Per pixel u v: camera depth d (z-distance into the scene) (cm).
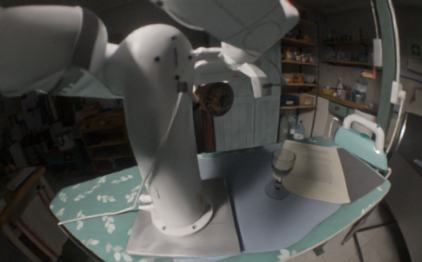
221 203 29.5
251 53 22.6
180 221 22.7
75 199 29.8
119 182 38.3
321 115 186.2
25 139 132.2
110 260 17.2
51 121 161.4
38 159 169.3
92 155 172.1
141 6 136.8
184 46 14.3
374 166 33.7
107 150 187.6
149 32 11.7
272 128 178.3
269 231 23.4
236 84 150.8
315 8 153.6
